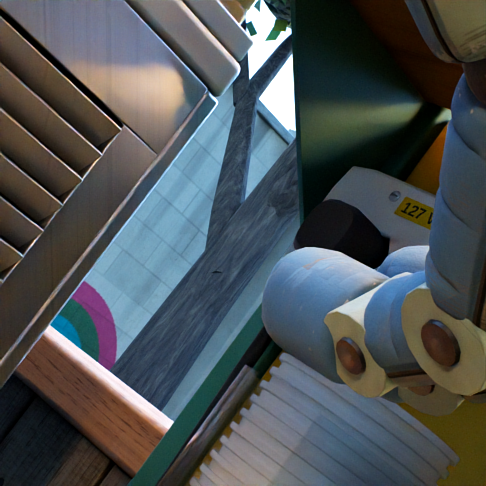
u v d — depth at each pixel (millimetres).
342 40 607
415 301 120
